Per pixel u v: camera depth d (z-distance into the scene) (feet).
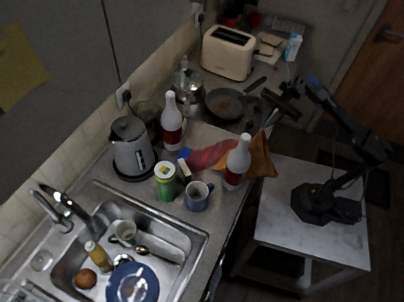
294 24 5.770
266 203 3.920
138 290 3.107
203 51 4.496
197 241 2.988
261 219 3.772
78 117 1.485
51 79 1.218
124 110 3.779
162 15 1.876
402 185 7.074
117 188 3.342
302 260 5.032
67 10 1.154
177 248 3.428
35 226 2.968
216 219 3.156
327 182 3.623
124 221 3.301
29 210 2.789
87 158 3.400
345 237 3.659
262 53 5.021
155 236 3.502
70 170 3.174
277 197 3.984
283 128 8.100
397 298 5.454
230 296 5.378
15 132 1.148
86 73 1.411
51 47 1.152
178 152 3.699
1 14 0.916
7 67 1.000
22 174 1.271
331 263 3.552
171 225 3.084
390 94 6.161
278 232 3.670
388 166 7.424
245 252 4.102
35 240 2.926
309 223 3.747
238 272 5.227
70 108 1.401
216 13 5.635
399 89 5.992
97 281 3.162
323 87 2.746
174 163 3.593
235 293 5.414
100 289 3.113
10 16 0.946
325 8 5.472
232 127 3.981
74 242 2.976
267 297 5.390
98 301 3.040
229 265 5.732
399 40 5.308
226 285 5.497
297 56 5.151
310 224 3.753
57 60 1.208
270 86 4.593
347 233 3.694
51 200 3.057
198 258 2.875
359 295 5.466
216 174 3.518
